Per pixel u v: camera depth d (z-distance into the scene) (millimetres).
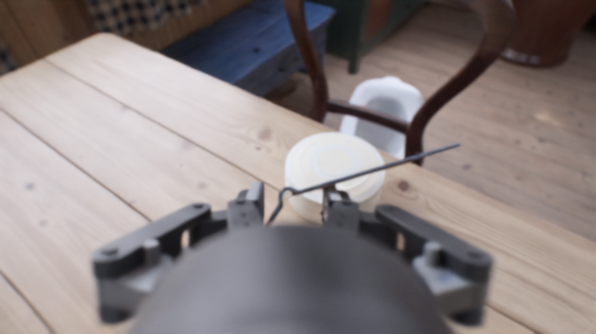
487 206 454
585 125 1712
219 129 566
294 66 1467
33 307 368
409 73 2047
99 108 608
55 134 561
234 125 572
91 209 457
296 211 452
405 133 842
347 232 72
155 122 585
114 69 697
